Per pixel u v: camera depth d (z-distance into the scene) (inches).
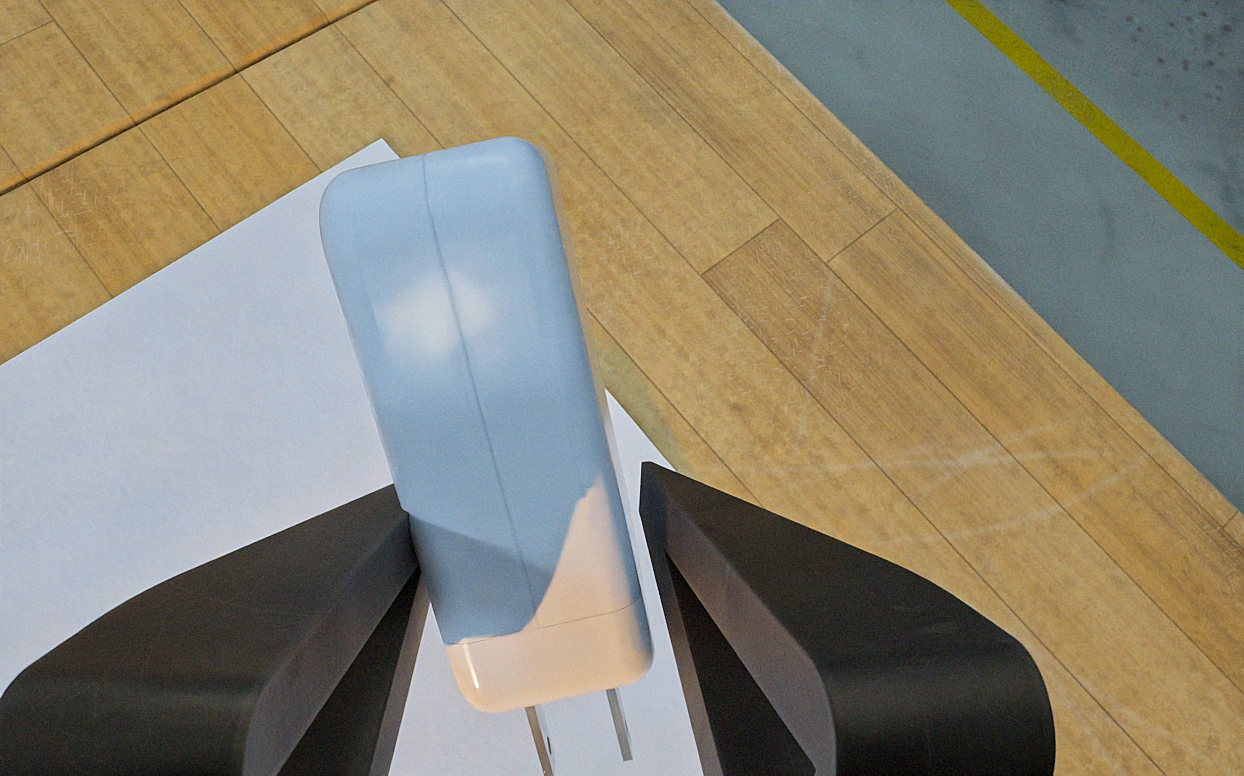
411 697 10.12
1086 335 50.07
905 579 3.62
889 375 12.28
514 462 4.44
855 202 13.24
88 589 10.11
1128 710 11.00
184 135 12.42
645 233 12.66
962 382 12.37
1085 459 12.16
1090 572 11.59
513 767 9.98
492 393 4.34
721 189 13.06
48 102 12.37
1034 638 11.19
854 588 3.54
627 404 11.71
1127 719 10.95
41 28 12.78
